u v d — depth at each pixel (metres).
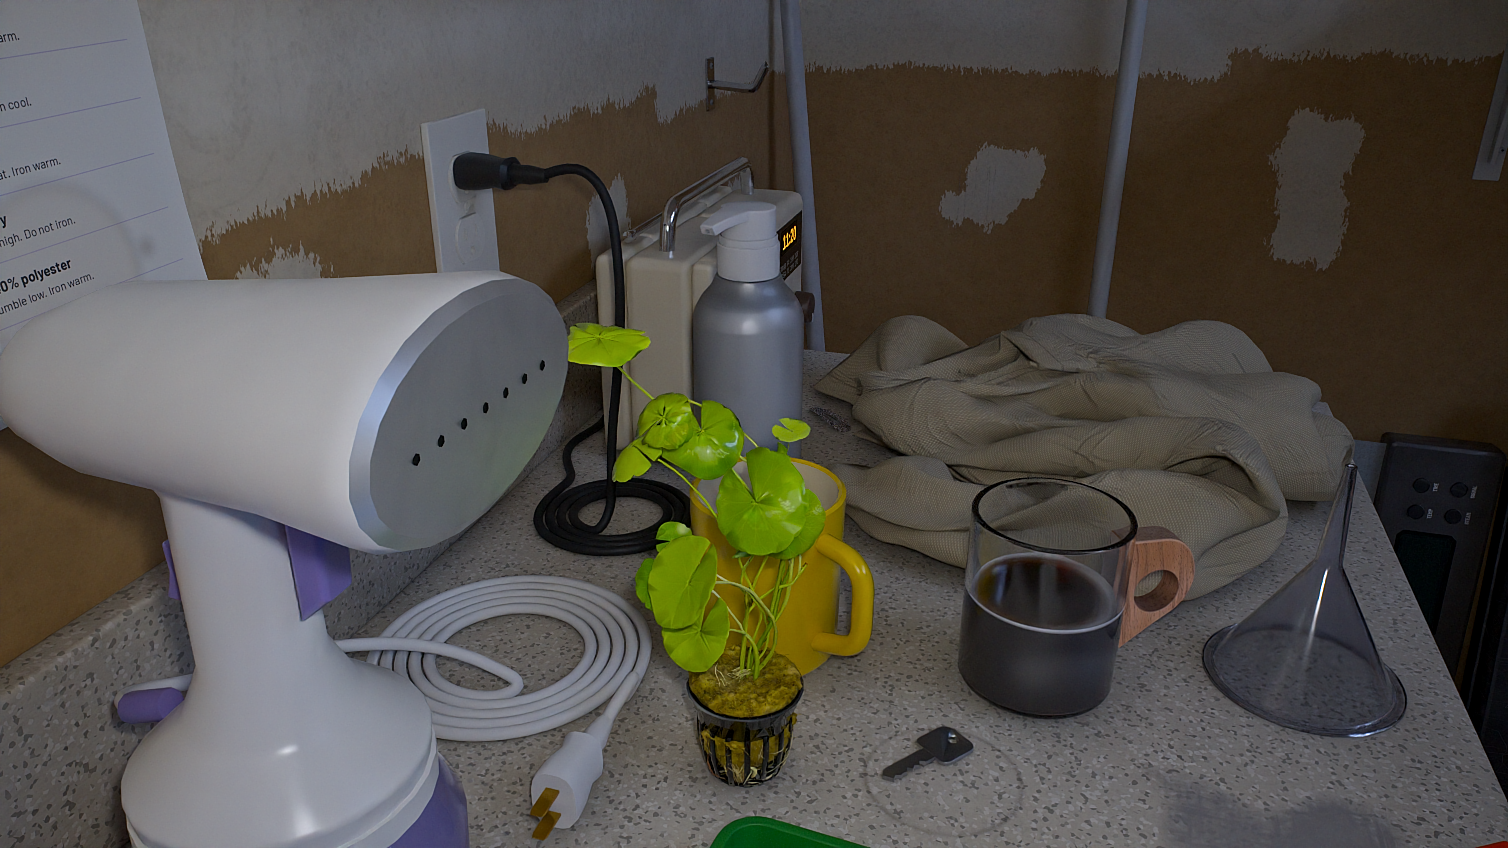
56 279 0.437
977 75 1.432
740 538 0.453
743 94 1.266
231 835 0.356
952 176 1.490
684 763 0.533
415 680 0.583
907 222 1.531
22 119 0.417
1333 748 0.545
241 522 0.346
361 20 0.601
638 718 0.564
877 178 1.519
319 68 0.573
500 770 0.528
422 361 0.286
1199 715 0.567
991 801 0.511
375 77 0.618
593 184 0.682
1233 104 1.363
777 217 0.913
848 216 1.551
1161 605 0.587
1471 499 1.393
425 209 0.680
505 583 0.673
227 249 0.526
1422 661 0.611
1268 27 1.321
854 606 0.554
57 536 0.454
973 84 1.438
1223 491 0.661
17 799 0.428
